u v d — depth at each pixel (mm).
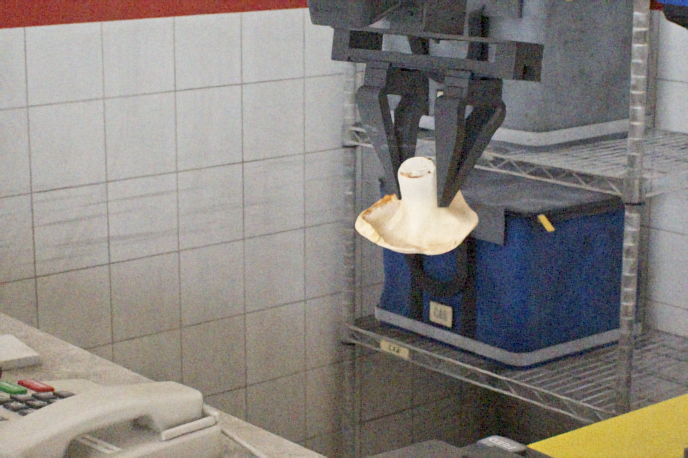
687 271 2958
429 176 972
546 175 2990
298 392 3065
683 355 2996
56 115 2579
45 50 2542
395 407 3261
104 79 2630
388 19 960
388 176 1005
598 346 2854
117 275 2721
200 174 2805
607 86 2740
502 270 2716
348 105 2934
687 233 2944
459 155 966
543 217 2667
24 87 2528
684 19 1131
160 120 2724
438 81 2746
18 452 1135
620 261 2853
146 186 2729
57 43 2555
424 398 3317
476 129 978
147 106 2700
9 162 2535
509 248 2693
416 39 2767
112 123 2657
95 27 2599
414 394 3293
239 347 2941
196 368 2880
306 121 2952
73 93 2594
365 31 1009
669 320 3010
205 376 2898
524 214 2664
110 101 2646
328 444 3147
